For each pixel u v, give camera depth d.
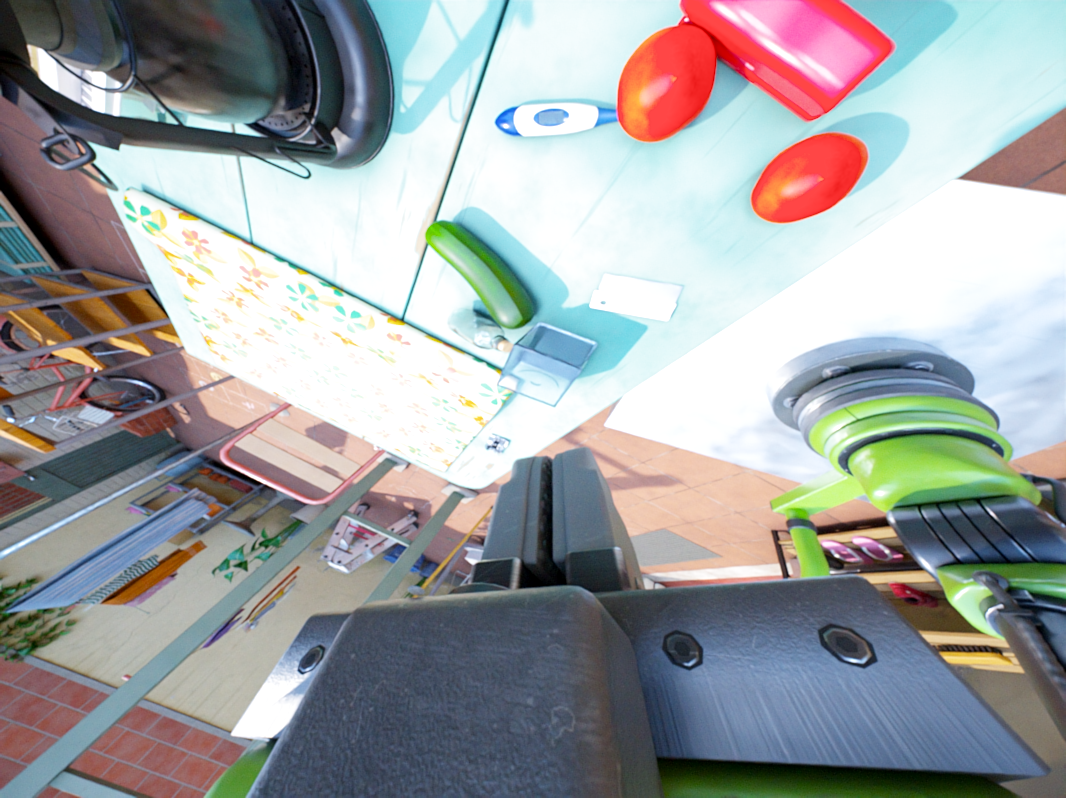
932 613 1.258
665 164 0.241
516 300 0.318
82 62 0.170
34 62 0.256
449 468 0.740
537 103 0.239
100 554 2.080
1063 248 0.284
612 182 0.259
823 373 0.386
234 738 3.165
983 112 0.183
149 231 0.433
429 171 0.295
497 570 0.066
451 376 0.461
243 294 0.502
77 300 1.701
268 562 1.710
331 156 0.257
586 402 0.448
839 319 0.378
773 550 1.759
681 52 0.171
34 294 2.132
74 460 3.281
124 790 1.153
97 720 1.201
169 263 0.505
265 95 0.217
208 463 4.631
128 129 0.163
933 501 0.257
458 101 0.252
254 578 1.645
